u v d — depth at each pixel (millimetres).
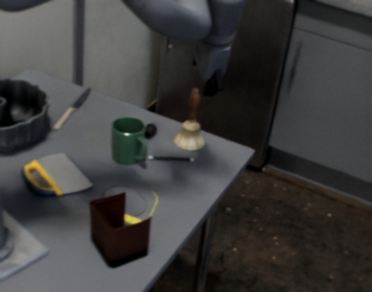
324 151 2525
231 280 2151
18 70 1880
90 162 1437
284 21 2288
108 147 1498
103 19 2240
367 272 2250
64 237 1213
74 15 2046
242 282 2148
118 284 1124
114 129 1400
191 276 2148
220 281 2141
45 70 2016
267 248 2312
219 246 2295
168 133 1580
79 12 2053
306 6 2257
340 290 2158
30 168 1372
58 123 1553
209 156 1511
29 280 1105
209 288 2107
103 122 1592
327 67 2337
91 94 1709
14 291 1078
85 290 1102
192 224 1290
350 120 2398
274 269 2219
